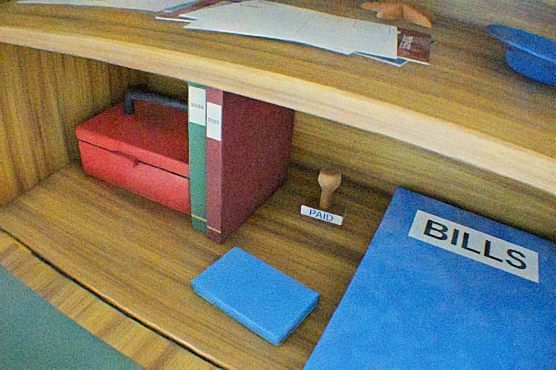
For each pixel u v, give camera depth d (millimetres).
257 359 376
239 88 241
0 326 370
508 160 187
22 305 397
